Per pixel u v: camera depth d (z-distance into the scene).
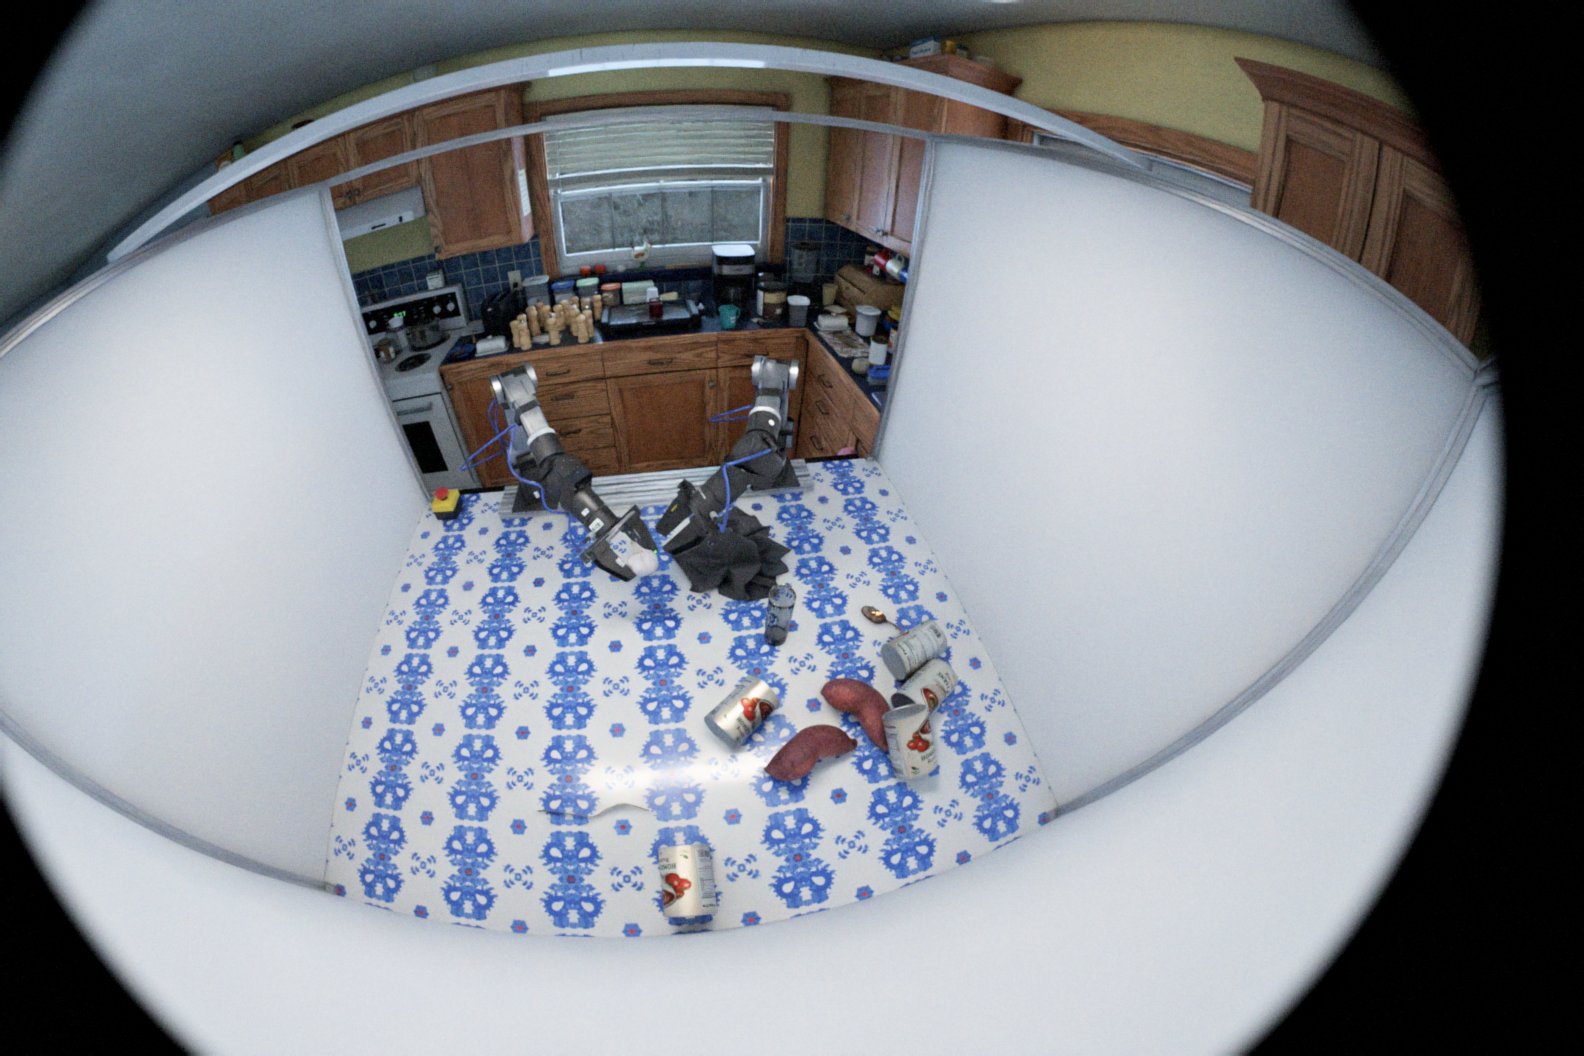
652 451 2.536
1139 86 0.656
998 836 0.557
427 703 0.762
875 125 0.781
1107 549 0.547
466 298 2.329
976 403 0.871
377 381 0.974
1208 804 0.114
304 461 0.695
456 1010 0.091
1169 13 0.398
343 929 0.183
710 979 0.186
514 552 1.096
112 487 0.245
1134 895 0.081
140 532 0.290
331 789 0.558
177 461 0.371
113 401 0.245
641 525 0.863
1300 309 0.203
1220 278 0.303
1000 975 0.079
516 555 1.088
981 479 0.879
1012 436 0.769
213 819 0.267
